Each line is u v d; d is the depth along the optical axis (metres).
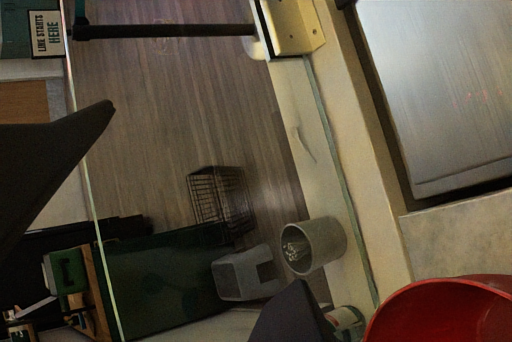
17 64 6.205
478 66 0.527
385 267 0.641
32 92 6.251
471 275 0.406
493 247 0.499
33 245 3.340
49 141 0.060
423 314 0.493
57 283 2.241
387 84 0.645
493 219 0.500
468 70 0.538
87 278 2.345
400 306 0.467
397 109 0.633
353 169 0.688
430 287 0.454
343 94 0.698
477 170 0.561
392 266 0.630
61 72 6.498
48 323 3.515
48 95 6.357
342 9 0.704
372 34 0.663
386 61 0.644
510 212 0.481
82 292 2.515
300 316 0.095
